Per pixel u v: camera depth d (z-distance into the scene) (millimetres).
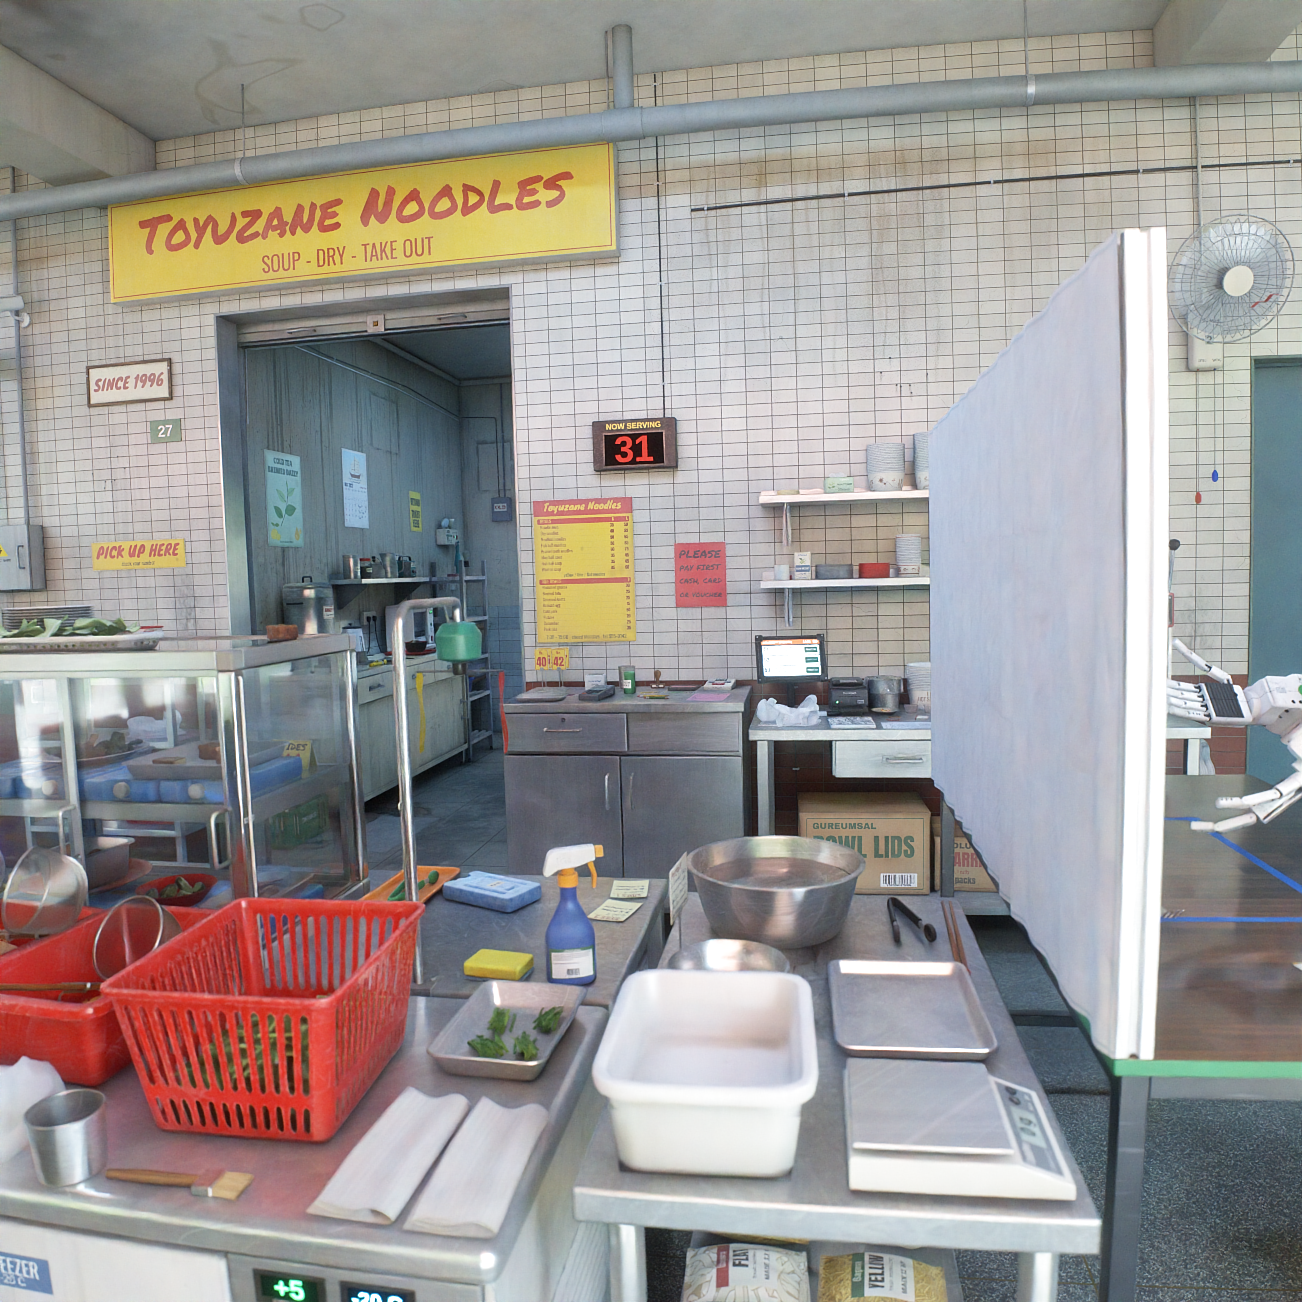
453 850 4683
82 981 1447
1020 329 3554
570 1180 1230
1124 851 947
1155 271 897
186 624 4240
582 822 3461
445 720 6501
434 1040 1263
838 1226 870
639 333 3795
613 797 3434
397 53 3483
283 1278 950
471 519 8127
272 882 1880
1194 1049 975
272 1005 1035
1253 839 1707
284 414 5317
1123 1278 992
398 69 3599
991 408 1534
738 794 3357
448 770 6660
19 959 1341
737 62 3635
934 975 1366
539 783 3476
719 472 3789
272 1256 946
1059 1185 852
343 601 5915
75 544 4305
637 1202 902
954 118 3526
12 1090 1072
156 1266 978
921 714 3449
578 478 3885
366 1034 1168
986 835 1632
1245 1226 1800
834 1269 1402
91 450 4251
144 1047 1078
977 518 1693
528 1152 1054
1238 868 1550
